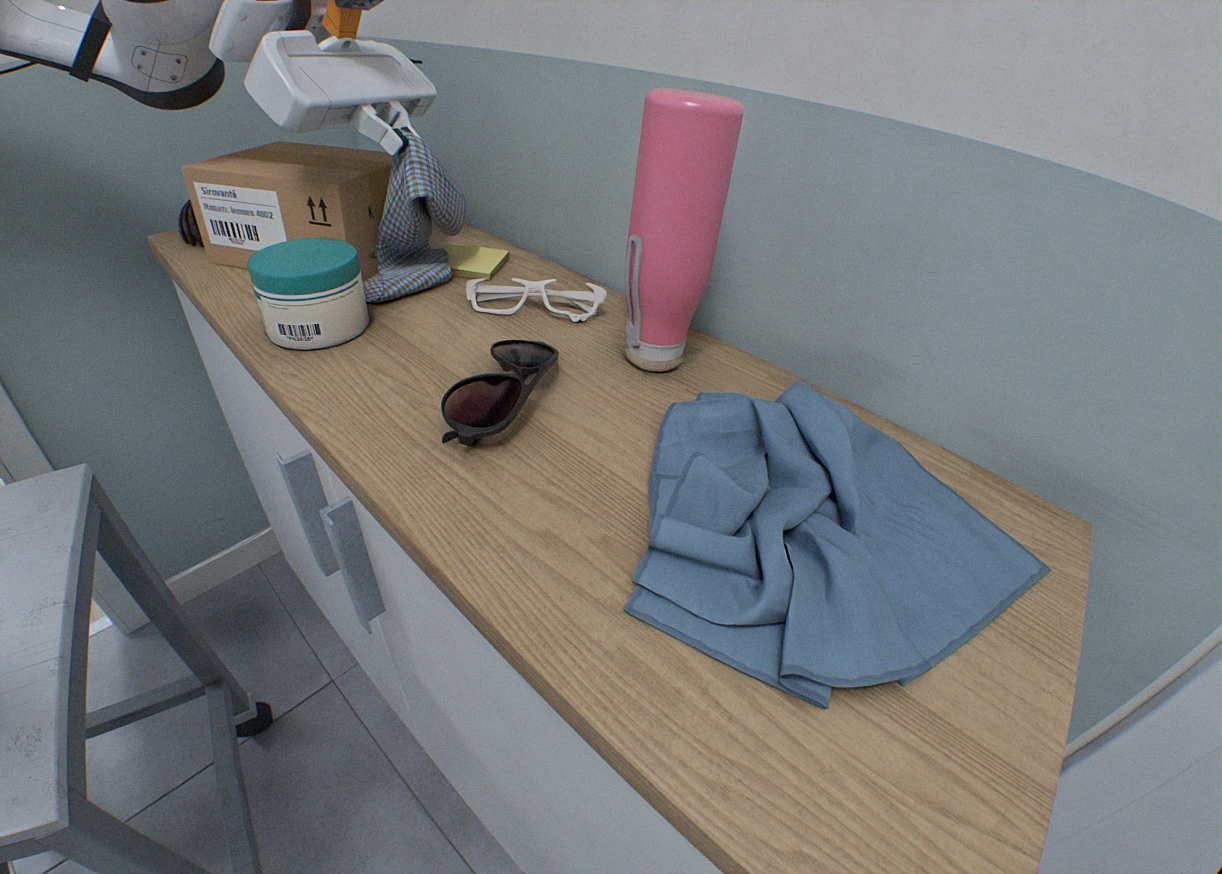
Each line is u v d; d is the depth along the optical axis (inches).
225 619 39.91
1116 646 15.45
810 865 7.50
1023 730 9.37
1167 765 14.52
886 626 10.45
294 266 16.50
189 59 17.15
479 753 19.55
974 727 9.41
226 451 38.30
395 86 19.45
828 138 15.90
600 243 24.14
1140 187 11.21
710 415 14.98
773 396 18.13
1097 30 10.47
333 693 36.62
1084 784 17.00
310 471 18.02
